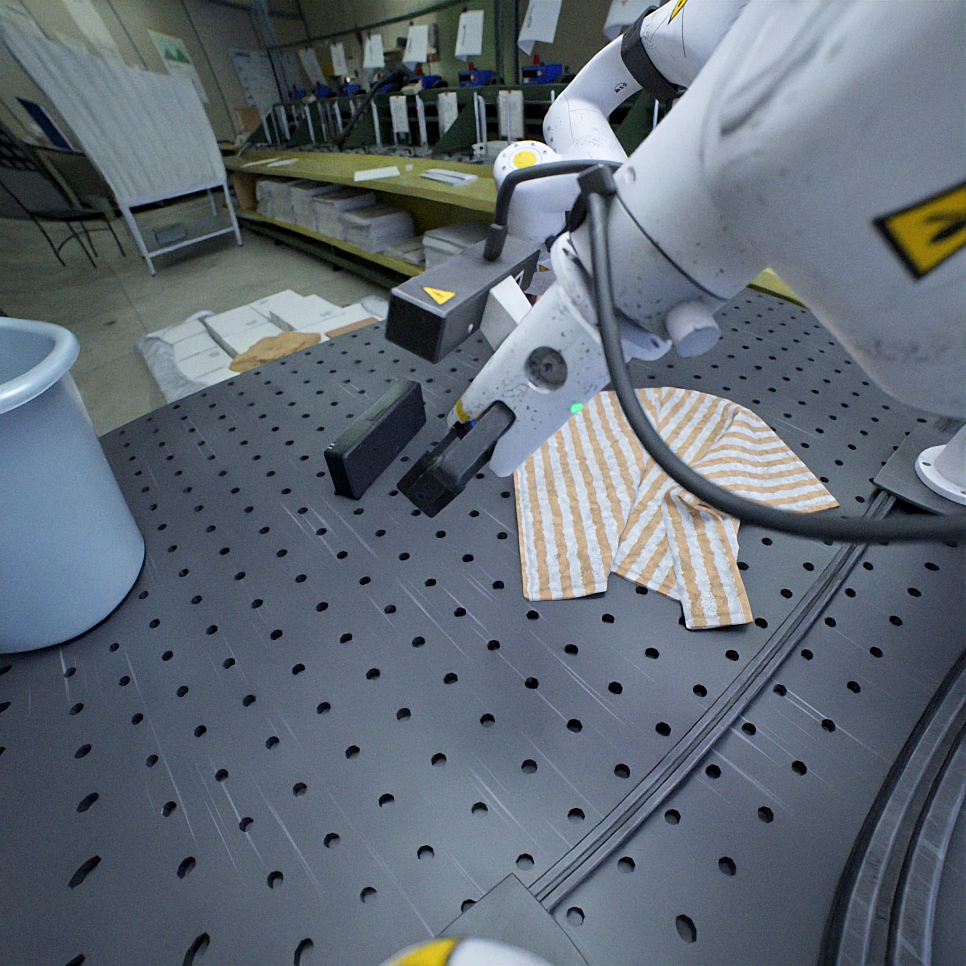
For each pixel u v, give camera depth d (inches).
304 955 12.99
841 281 4.94
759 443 26.97
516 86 108.59
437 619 20.55
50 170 296.50
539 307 9.29
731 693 16.52
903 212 4.21
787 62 4.17
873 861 12.79
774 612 19.57
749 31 6.06
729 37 6.76
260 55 323.88
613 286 8.47
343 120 168.74
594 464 26.04
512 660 18.98
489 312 10.72
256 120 261.79
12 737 17.81
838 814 14.06
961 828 14.10
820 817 14.01
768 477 25.00
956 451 21.71
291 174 146.73
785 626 18.15
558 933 11.79
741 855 13.49
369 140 153.90
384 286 147.60
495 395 10.11
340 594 21.86
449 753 16.66
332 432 31.09
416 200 132.14
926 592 19.38
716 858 13.51
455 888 13.62
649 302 8.43
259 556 23.86
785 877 13.10
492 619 20.36
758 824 14.03
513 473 26.99
